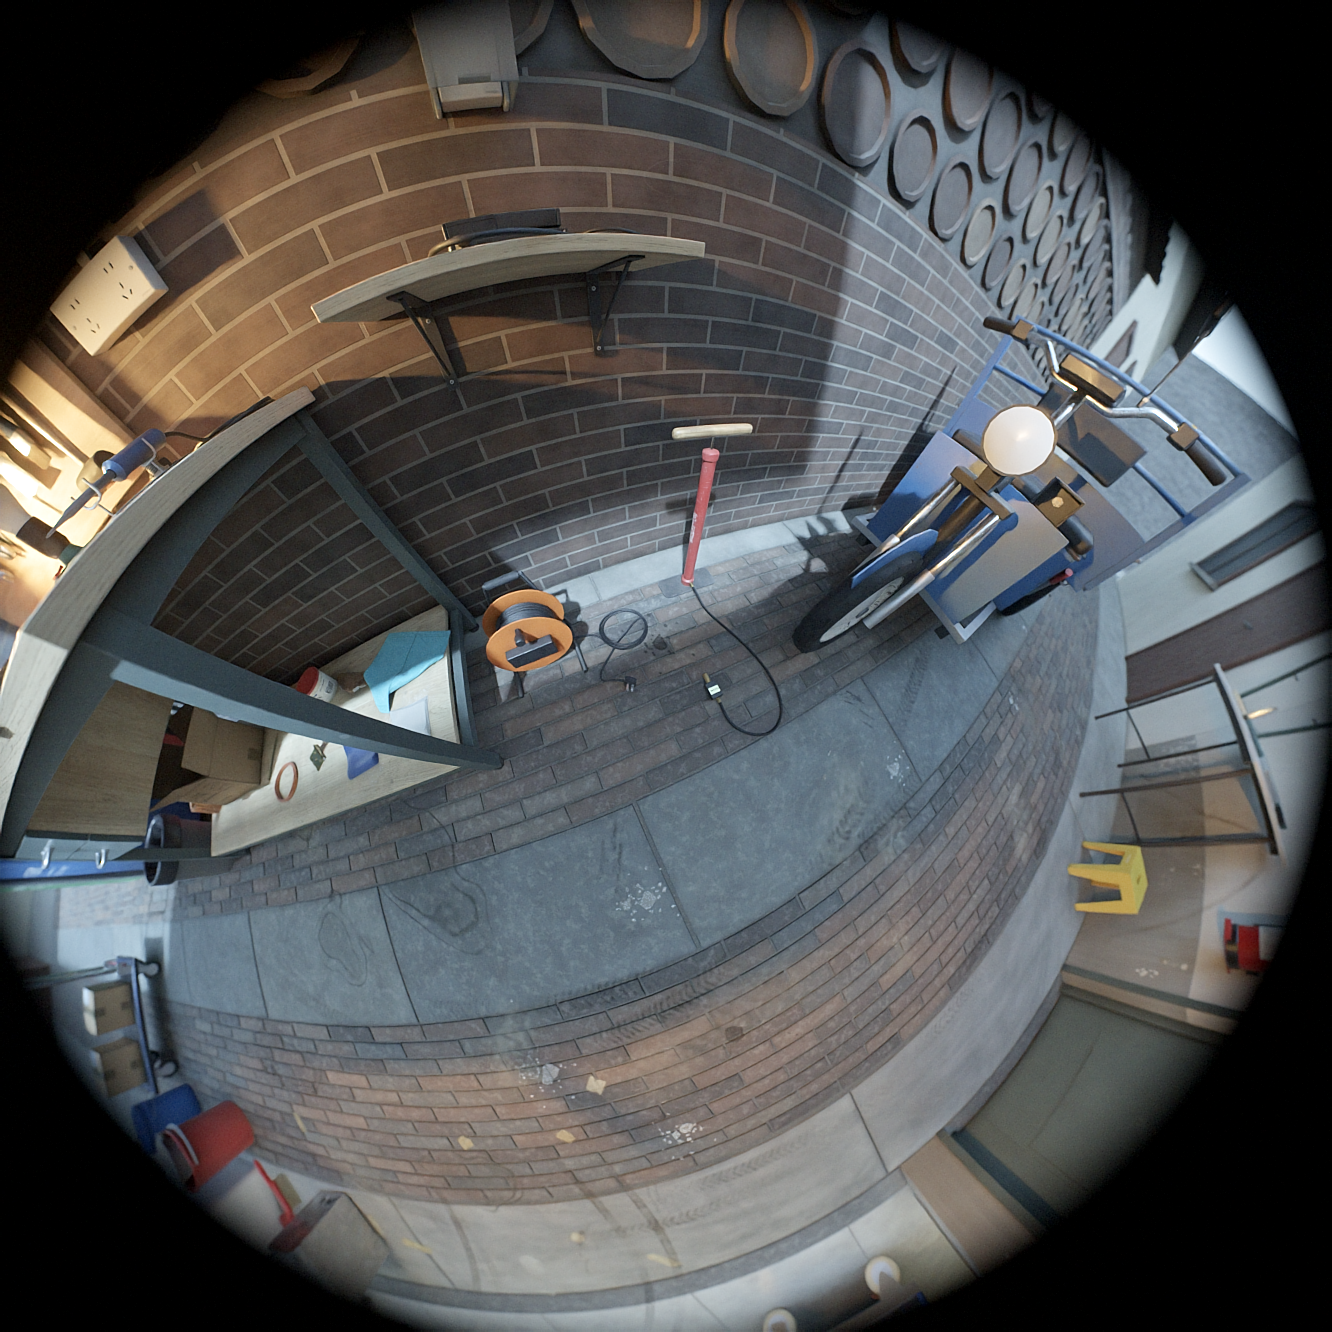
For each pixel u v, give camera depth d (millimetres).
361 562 540
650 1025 422
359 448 346
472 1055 348
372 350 229
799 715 775
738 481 871
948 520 458
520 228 105
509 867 598
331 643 664
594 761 725
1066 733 659
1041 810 540
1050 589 641
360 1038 301
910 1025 329
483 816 653
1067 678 792
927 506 449
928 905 491
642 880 593
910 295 310
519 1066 347
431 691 640
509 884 579
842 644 877
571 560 914
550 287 268
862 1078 279
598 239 142
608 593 967
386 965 433
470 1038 372
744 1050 375
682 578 954
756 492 949
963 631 557
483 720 770
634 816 663
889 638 894
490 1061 345
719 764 718
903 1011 357
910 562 466
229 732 432
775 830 637
